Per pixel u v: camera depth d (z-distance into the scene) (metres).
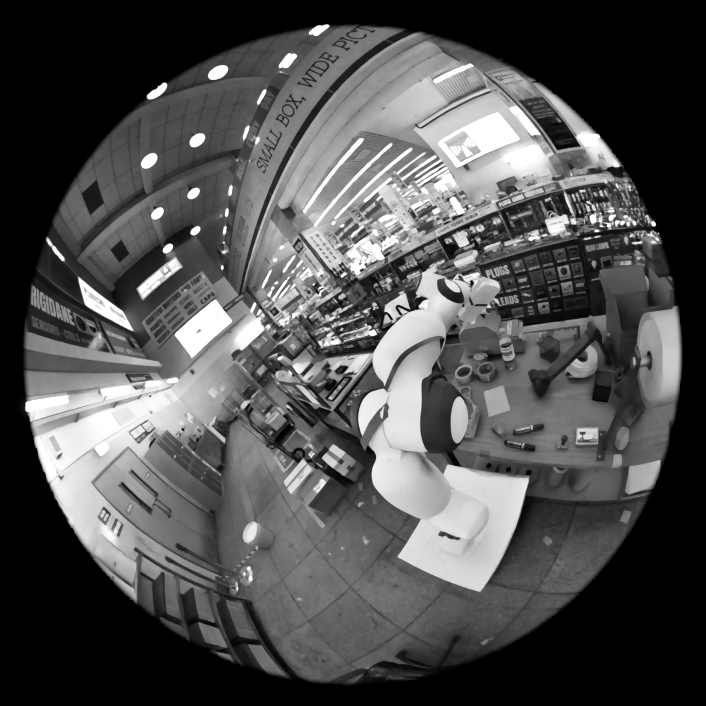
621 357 0.267
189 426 5.282
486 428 0.666
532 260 1.335
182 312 6.520
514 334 0.769
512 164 2.771
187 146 2.406
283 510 1.970
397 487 0.257
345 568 1.030
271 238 7.256
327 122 2.520
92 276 2.455
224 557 1.502
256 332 8.539
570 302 1.237
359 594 0.764
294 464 2.680
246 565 1.317
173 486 2.210
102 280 3.200
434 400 0.250
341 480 1.954
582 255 0.860
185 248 6.477
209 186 5.230
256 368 8.435
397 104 2.159
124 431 1.890
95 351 1.697
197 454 3.696
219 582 0.918
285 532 1.641
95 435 1.030
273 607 0.730
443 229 2.982
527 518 0.638
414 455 0.289
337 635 0.404
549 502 0.599
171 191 3.722
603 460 0.200
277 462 2.980
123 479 1.137
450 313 0.521
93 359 1.544
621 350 0.259
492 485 0.561
